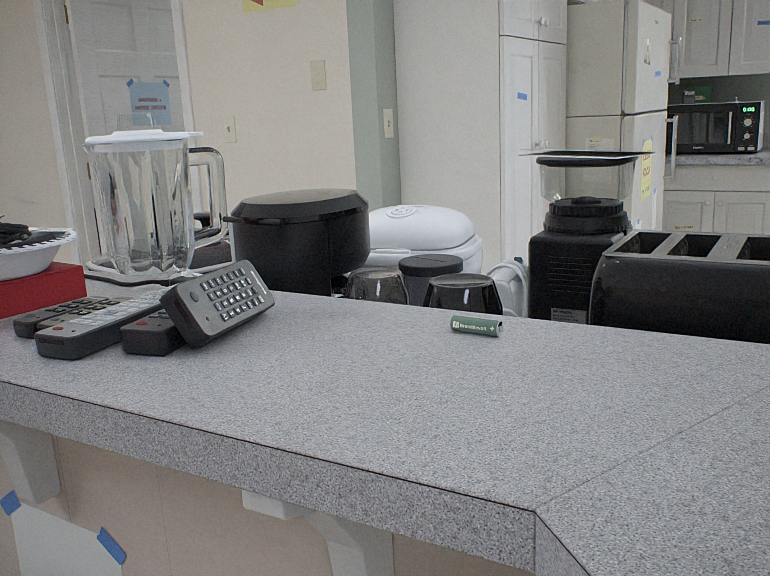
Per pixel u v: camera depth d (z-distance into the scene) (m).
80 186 3.920
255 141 3.184
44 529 0.954
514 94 2.822
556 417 0.493
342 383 0.572
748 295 0.717
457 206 2.934
